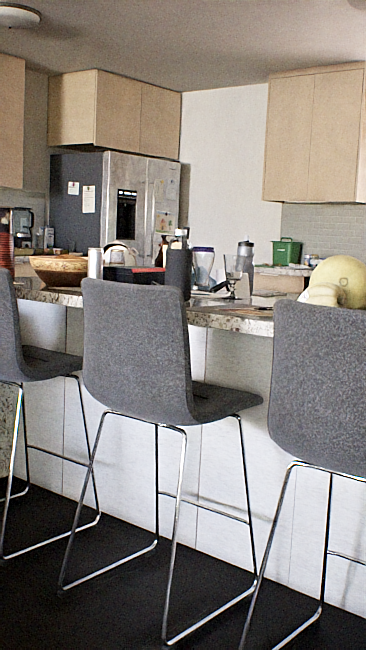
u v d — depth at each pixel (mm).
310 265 5590
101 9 4153
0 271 2283
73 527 2164
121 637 1985
